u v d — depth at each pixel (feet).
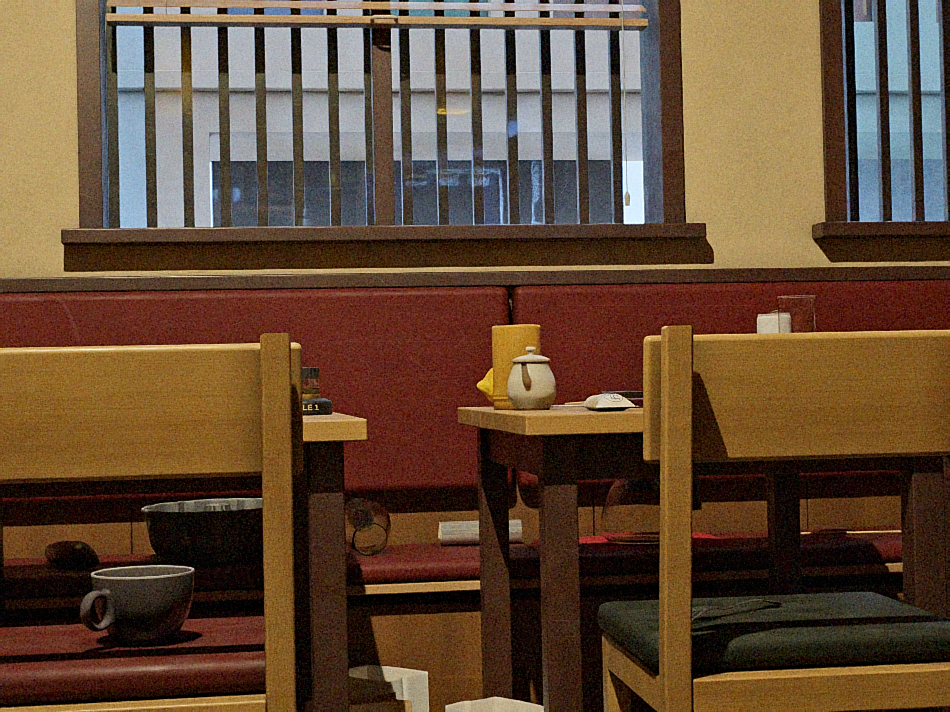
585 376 10.628
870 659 6.193
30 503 10.142
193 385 5.766
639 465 7.047
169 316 10.246
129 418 5.741
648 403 6.008
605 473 7.026
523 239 10.571
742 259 10.973
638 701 9.396
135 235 10.197
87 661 5.915
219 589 8.989
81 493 6.693
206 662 5.890
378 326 10.438
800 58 11.061
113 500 10.206
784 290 10.838
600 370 10.644
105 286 10.257
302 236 10.349
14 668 5.804
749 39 11.011
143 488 6.732
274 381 5.689
